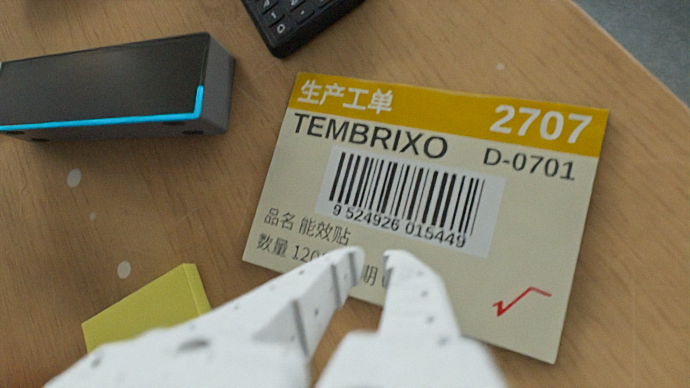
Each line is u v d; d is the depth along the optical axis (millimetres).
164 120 197
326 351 174
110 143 240
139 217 222
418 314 69
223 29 228
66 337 223
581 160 154
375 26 196
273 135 204
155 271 212
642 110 152
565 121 158
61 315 228
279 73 210
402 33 191
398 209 173
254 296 83
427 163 173
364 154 183
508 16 176
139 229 221
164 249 213
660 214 144
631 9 962
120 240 224
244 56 219
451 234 164
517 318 151
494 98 169
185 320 189
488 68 174
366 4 200
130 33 252
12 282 245
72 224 238
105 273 223
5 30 297
